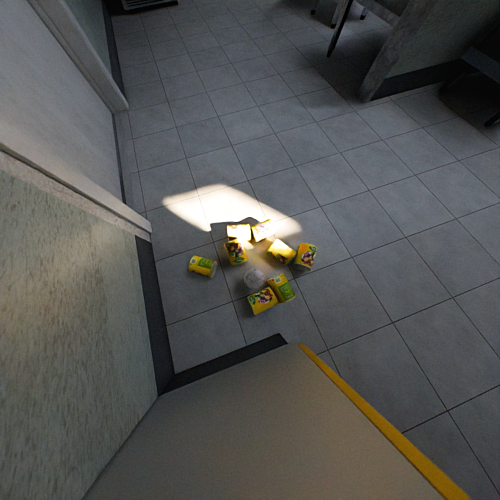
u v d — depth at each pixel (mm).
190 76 992
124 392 302
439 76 868
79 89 655
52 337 225
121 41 1163
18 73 410
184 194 695
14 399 175
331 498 124
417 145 753
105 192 433
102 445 239
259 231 546
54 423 198
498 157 716
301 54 1041
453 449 408
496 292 529
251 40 1118
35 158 277
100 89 787
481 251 576
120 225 469
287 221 638
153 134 827
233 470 167
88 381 250
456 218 622
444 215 628
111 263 382
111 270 374
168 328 519
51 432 193
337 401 202
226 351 493
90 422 234
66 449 200
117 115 882
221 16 1254
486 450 405
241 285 559
